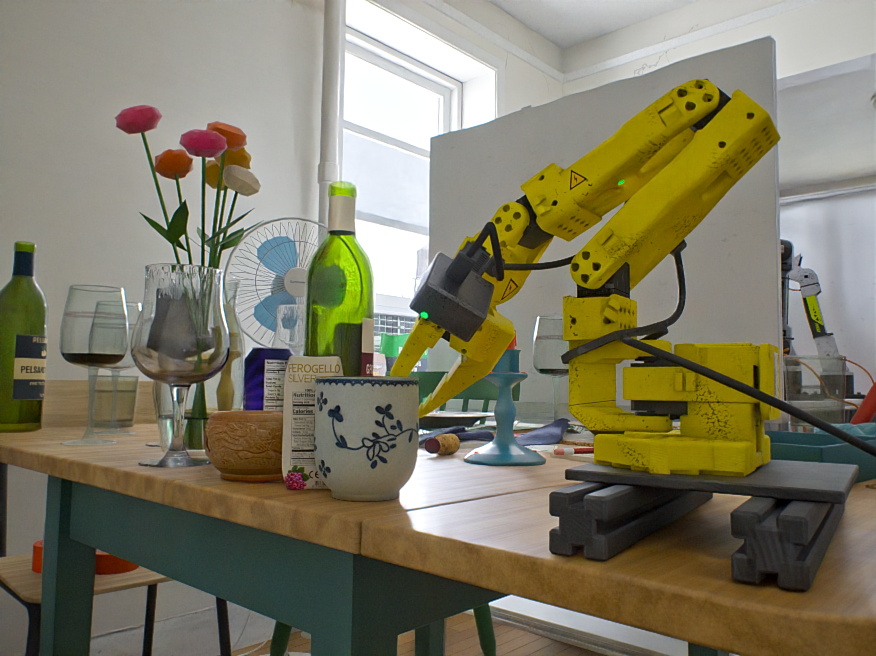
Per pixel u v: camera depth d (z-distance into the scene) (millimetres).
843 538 397
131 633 1967
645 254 464
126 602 1966
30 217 1826
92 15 1963
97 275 1945
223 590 631
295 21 2480
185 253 2139
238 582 616
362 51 3043
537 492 546
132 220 2023
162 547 710
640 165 439
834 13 2894
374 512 452
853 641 260
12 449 847
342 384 486
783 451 601
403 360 519
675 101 414
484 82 3368
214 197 2219
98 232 1951
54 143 1876
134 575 1371
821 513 339
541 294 1883
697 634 288
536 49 3598
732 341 1524
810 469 408
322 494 522
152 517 728
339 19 2501
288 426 542
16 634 1763
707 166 406
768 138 419
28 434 1052
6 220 1785
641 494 379
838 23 2881
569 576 329
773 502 333
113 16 2007
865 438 712
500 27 3377
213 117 2227
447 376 534
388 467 485
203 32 2214
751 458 381
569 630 1782
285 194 2418
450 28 3103
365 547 423
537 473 663
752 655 274
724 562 338
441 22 3059
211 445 577
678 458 377
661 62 3394
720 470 374
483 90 3369
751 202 1523
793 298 2809
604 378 450
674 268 1630
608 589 316
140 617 1993
